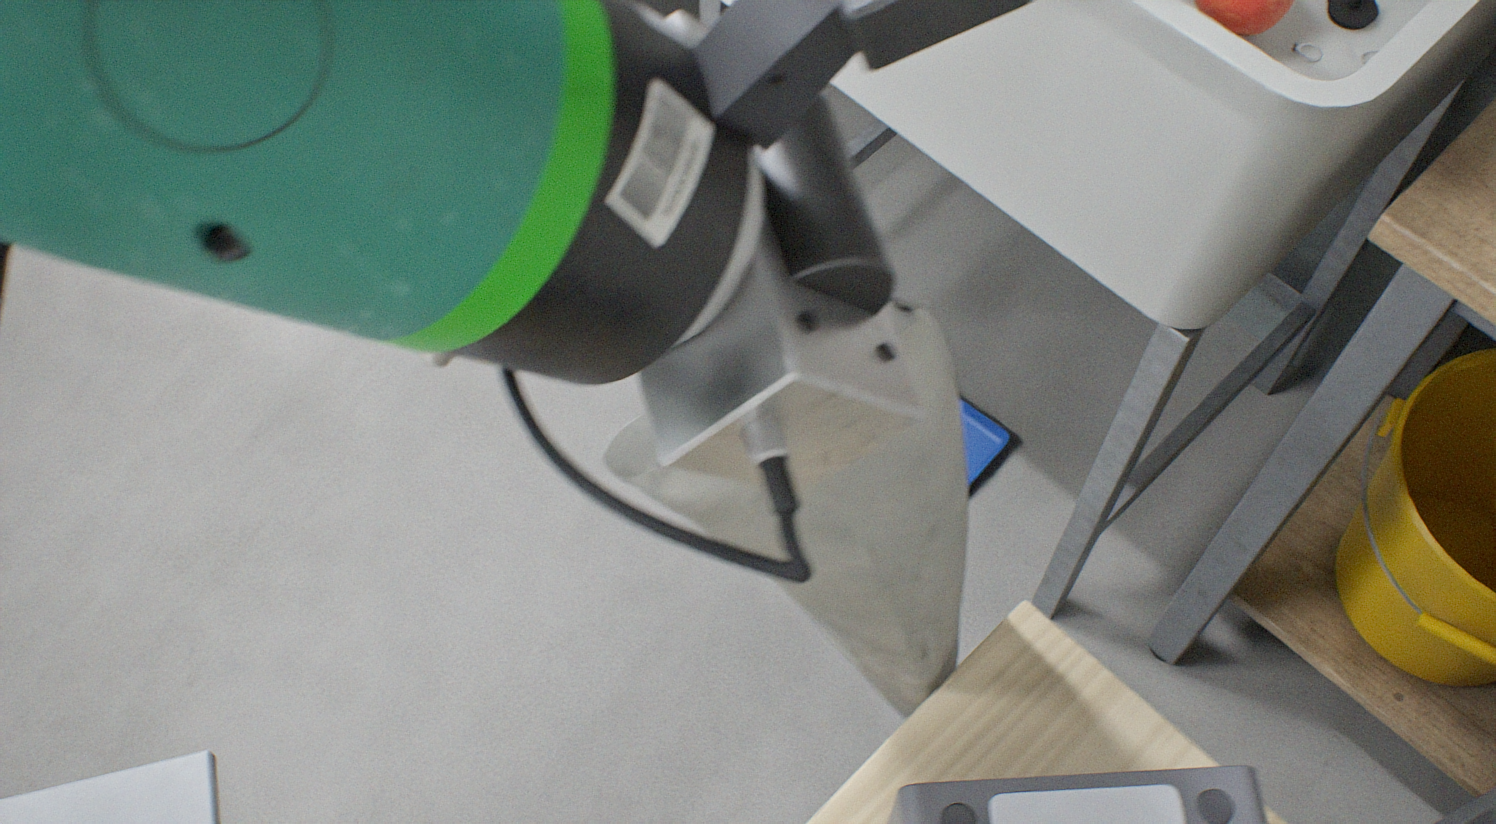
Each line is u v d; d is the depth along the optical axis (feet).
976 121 3.584
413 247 0.969
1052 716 2.450
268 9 0.834
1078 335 5.925
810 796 4.998
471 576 5.413
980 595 5.361
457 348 1.127
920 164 6.375
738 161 1.149
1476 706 4.605
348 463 5.654
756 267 1.236
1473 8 3.055
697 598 5.361
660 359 1.294
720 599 5.359
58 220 0.852
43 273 6.110
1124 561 5.426
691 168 1.105
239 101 0.840
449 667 5.238
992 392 5.794
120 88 0.796
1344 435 3.637
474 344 1.113
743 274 1.239
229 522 5.533
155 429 5.736
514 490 5.590
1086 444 5.673
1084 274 6.076
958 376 5.832
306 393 5.812
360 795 5.014
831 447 1.330
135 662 5.259
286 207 0.899
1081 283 6.053
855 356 1.280
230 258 0.914
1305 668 5.216
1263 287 5.390
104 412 5.775
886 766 2.409
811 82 1.122
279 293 0.976
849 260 1.253
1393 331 3.274
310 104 0.867
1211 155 3.009
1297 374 5.826
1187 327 3.578
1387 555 4.308
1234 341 5.905
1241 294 3.542
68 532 5.517
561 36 1.006
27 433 5.731
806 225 1.267
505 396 5.800
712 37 1.153
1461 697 4.620
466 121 0.943
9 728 5.142
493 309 1.052
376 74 0.890
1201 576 4.609
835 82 3.981
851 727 5.116
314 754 5.087
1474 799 4.502
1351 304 5.386
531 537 5.490
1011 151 3.558
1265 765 5.044
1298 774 5.028
